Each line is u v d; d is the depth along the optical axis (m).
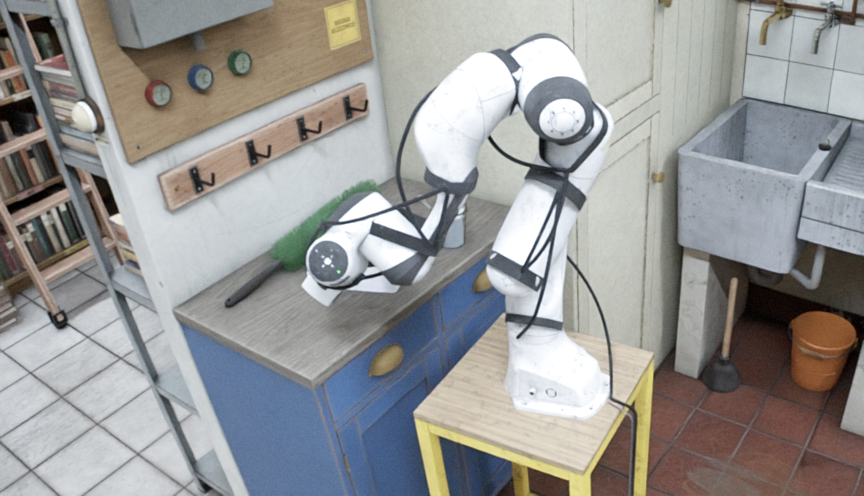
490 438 1.445
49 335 2.998
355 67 1.865
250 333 1.514
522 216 1.283
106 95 1.312
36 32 3.097
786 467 2.376
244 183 1.674
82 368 2.813
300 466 1.657
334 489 1.620
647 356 1.643
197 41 1.395
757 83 2.557
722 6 2.330
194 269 1.619
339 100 1.827
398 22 1.822
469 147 1.150
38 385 2.725
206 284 1.660
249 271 1.713
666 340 2.796
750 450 2.442
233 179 1.621
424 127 1.132
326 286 1.275
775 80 2.517
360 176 2.003
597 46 1.738
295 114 1.720
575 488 1.416
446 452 1.914
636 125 2.031
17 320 3.060
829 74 2.407
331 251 1.191
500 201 1.960
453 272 1.705
